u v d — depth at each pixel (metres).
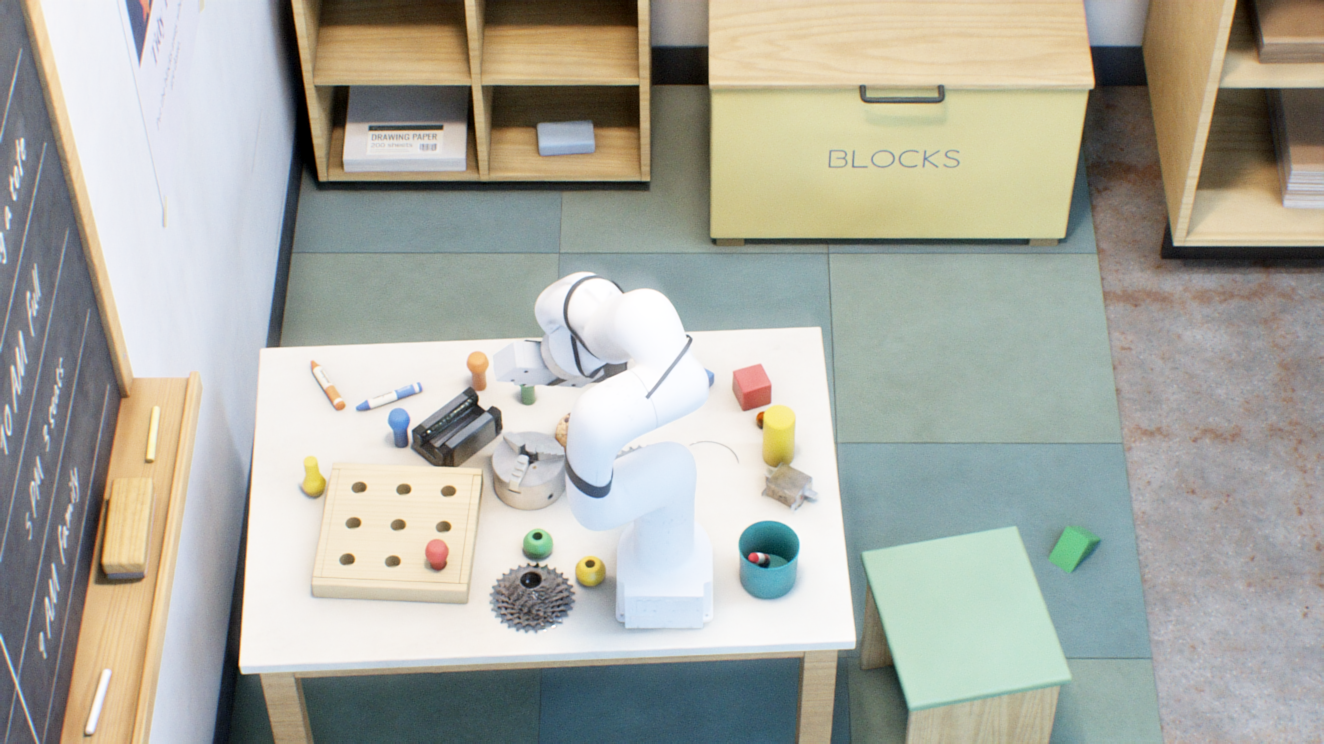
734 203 4.595
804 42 4.420
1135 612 4.184
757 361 3.867
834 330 4.566
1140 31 4.848
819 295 4.617
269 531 3.676
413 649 3.548
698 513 3.690
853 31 4.436
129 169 3.338
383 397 3.811
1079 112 4.419
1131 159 4.829
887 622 3.837
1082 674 4.110
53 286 2.865
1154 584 4.223
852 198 4.583
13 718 2.696
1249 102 4.753
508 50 4.582
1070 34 4.427
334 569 3.594
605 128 4.792
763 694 4.091
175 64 3.630
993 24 4.444
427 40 4.599
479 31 4.505
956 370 4.506
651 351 3.222
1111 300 4.610
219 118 3.982
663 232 4.716
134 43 3.360
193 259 3.773
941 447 4.399
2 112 2.650
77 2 3.051
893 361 4.520
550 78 4.536
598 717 4.067
